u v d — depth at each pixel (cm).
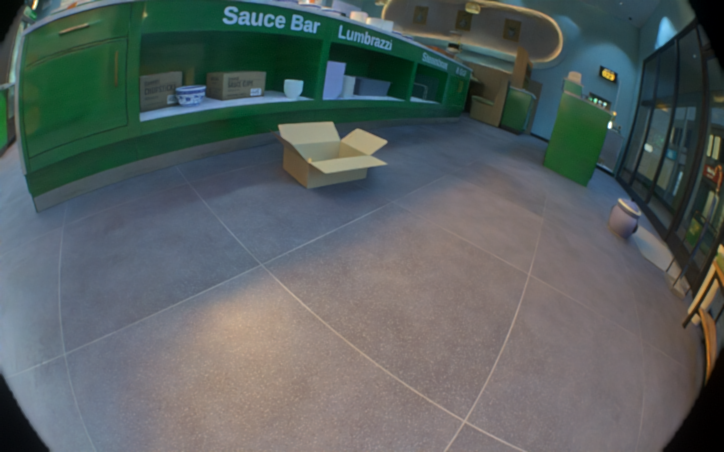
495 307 65.2
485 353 51.8
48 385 16.3
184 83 133.5
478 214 113.1
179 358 39.5
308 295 62.1
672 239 119.3
